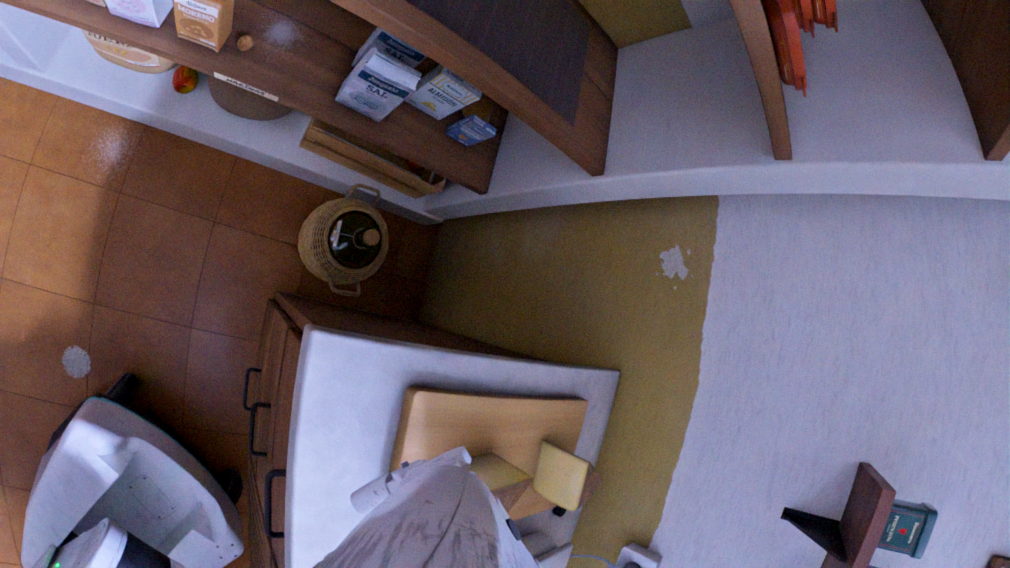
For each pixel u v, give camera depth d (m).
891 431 0.313
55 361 0.462
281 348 0.540
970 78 0.152
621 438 0.685
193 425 0.780
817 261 0.472
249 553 0.781
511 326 1.002
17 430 0.341
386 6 0.323
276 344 0.593
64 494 0.291
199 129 0.655
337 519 0.316
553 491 0.481
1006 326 0.188
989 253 0.221
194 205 0.768
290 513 0.282
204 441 0.802
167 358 0.731
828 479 0.370
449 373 0.416
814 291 0.469
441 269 1.333
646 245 0.754
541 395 0.540
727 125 0.481
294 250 1.014
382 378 0.355
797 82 0.286
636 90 0.636
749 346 0.543
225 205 0.838
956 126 0.193
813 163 0.368
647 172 0.586
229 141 0.725
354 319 0.721
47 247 0.440
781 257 0.527
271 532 0.339
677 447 0.593
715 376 0.579
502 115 0.930
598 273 0.833
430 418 0.374
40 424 0.404
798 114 0.387
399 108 0.717
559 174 0.746
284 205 0.974
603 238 0.844
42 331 0.434
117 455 0.416
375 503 0.105
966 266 0.254
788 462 0.432
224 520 0.573
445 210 1.117
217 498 0.606
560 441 0.552
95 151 0.514
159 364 0.711
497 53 0.446
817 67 0.359
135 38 0.304
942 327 0.279
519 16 0.468
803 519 0.364
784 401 0.470
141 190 0.641
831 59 0.339
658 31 0.611
